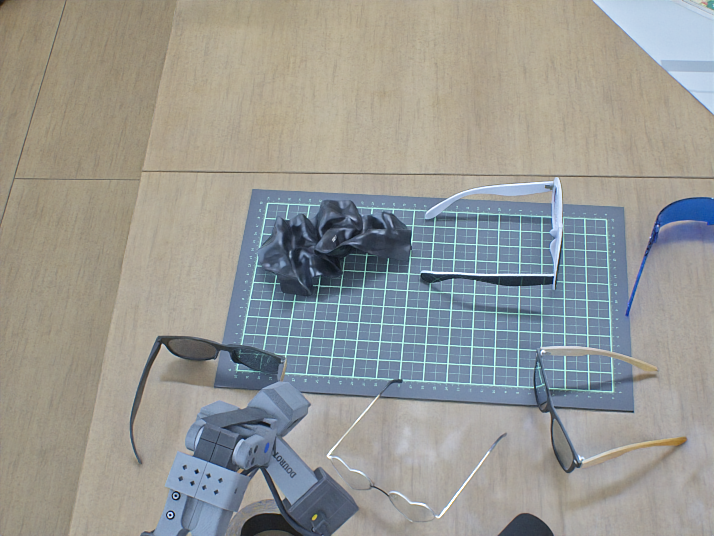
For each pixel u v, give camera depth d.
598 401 1.460
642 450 1.421
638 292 1.562
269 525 1.360
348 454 1.426
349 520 1.374
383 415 1.458
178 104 1.792
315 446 1.434
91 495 1.400
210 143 1.742
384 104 1.783
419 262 1.597
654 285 1.569
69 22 2.902
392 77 1.818
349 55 1.850
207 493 1.020
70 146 2.649
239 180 1.697
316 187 1.685
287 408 1.094
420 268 1.590
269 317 1.547
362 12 1.910
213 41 1.876
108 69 2.797
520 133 1.741
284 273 1.574
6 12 2.931
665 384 1.476
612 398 1.462
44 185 2.579
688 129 1.739
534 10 1.905
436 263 1.595
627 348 1.506
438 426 1.447
